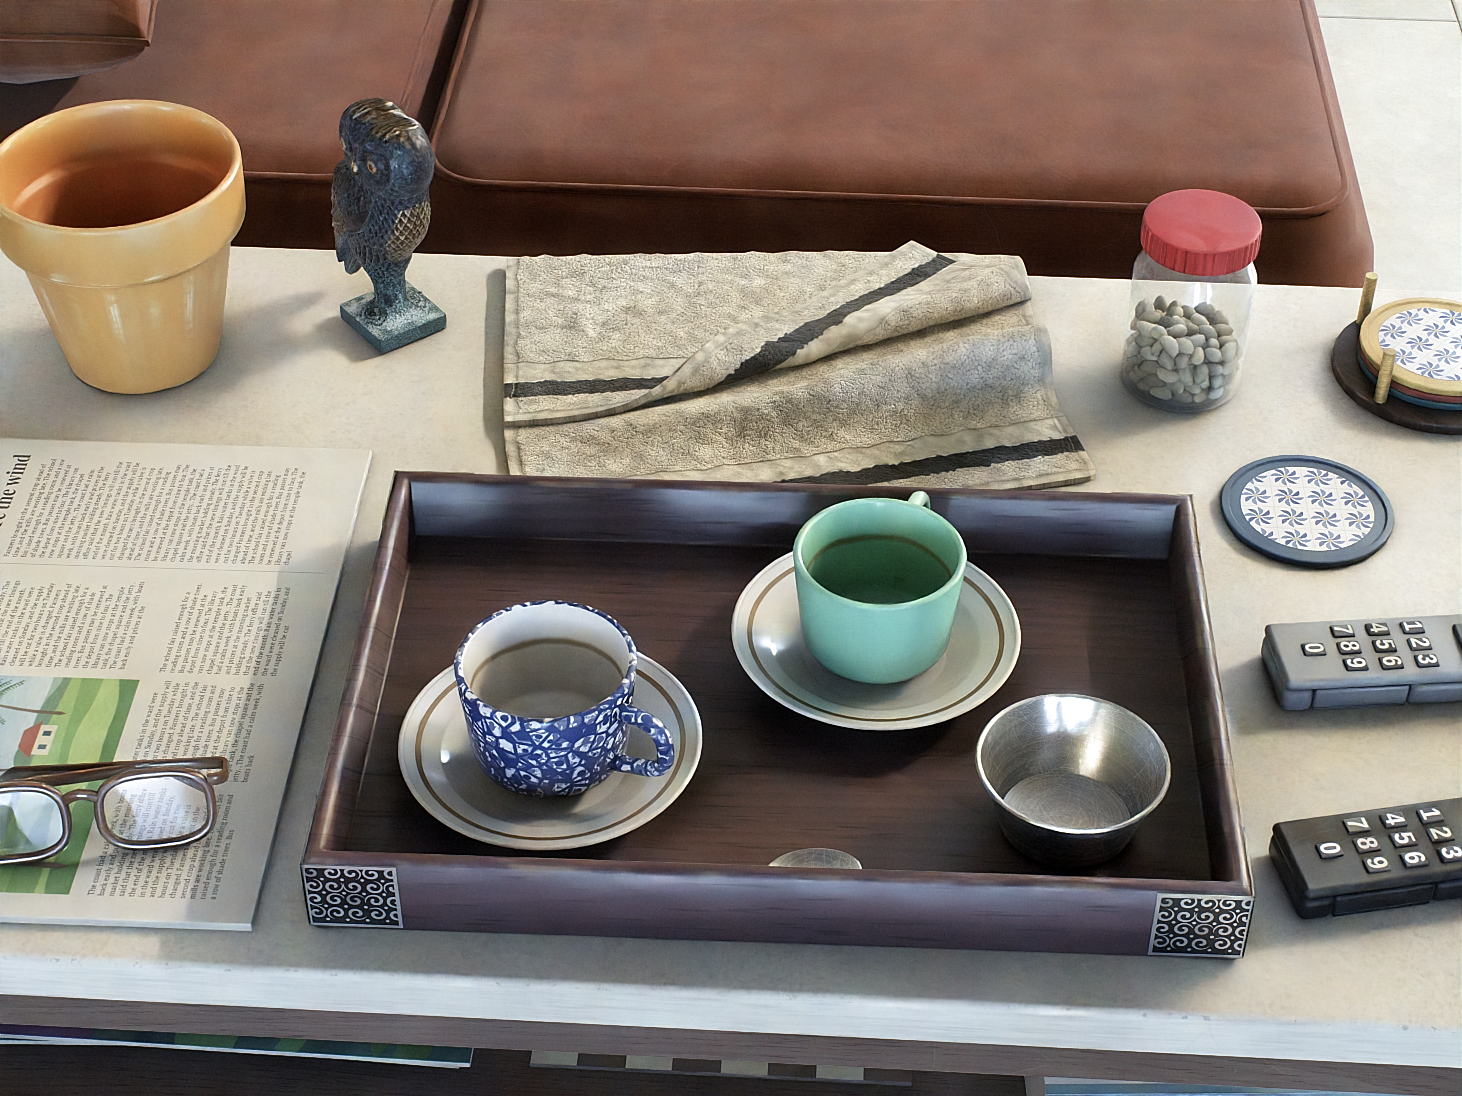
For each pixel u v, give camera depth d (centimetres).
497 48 178.3
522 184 166.4
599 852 115.3
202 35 178.6
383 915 111.8
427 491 130.9
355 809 117.3
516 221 167.2
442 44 184.1
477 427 141.2
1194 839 116.1
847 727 118.8
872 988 110.1
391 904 111.3
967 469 137.7
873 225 165.8
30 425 141.2
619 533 132.2
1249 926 109.8
